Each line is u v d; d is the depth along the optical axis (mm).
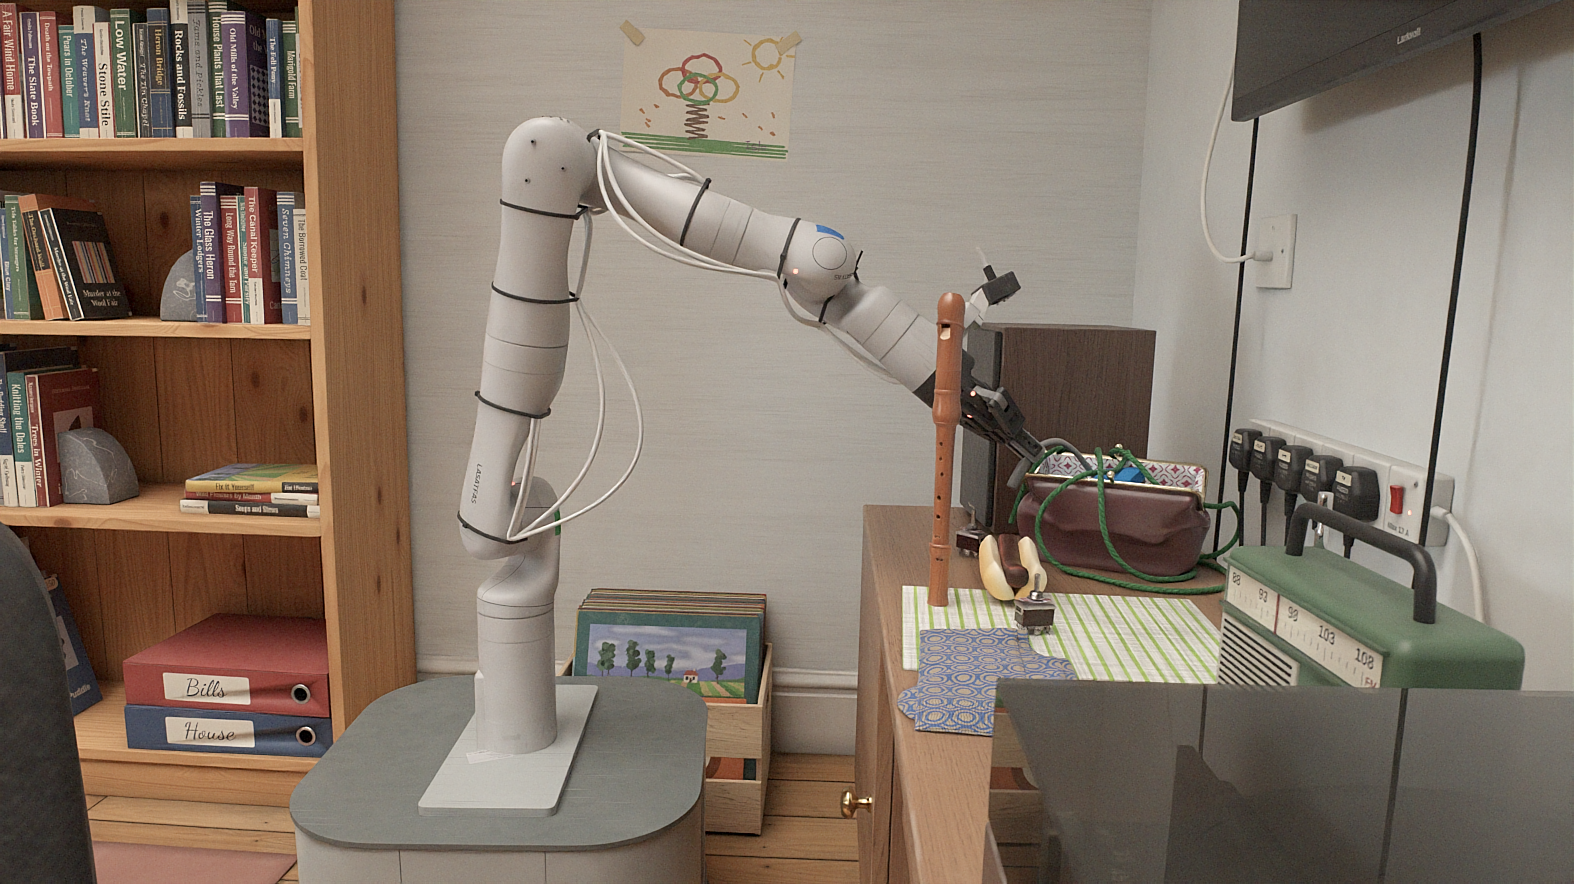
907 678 840
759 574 1905
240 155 1561
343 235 1592
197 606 1925
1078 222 1783
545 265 1091
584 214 1140
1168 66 1632
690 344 1843
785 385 1848
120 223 1815
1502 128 800
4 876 360
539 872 1060
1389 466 907
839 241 1110
